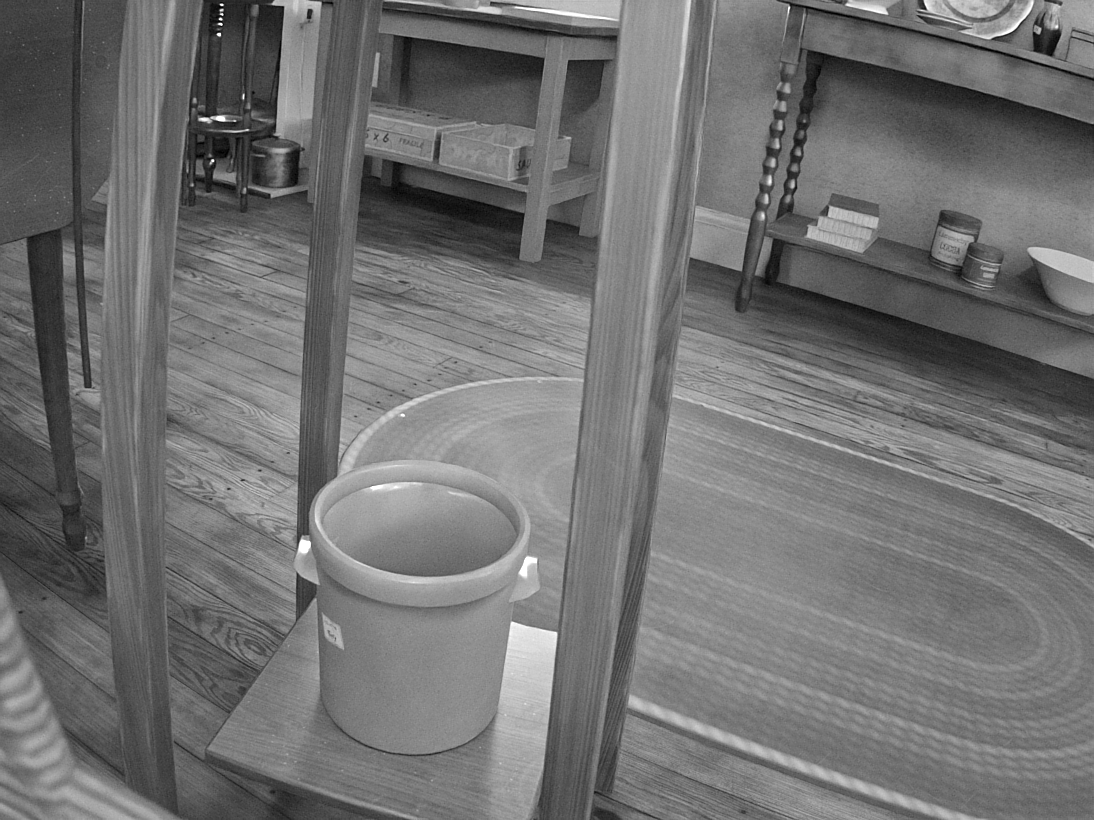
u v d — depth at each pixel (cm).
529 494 135.5
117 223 40.7
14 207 76.0
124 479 45.6
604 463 40.1
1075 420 195.6
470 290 214.3
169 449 131.9
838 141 239.0
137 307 42.0
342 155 62.7
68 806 16.4
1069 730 99.1
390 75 282.9
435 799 57.4
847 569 128.0
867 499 147.8
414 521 67.2
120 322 42.5
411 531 67.5
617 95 34.9
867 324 235.1
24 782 16.0
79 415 136.2
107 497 46.3
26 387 141.3
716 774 90.2
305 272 210.7
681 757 92.0
